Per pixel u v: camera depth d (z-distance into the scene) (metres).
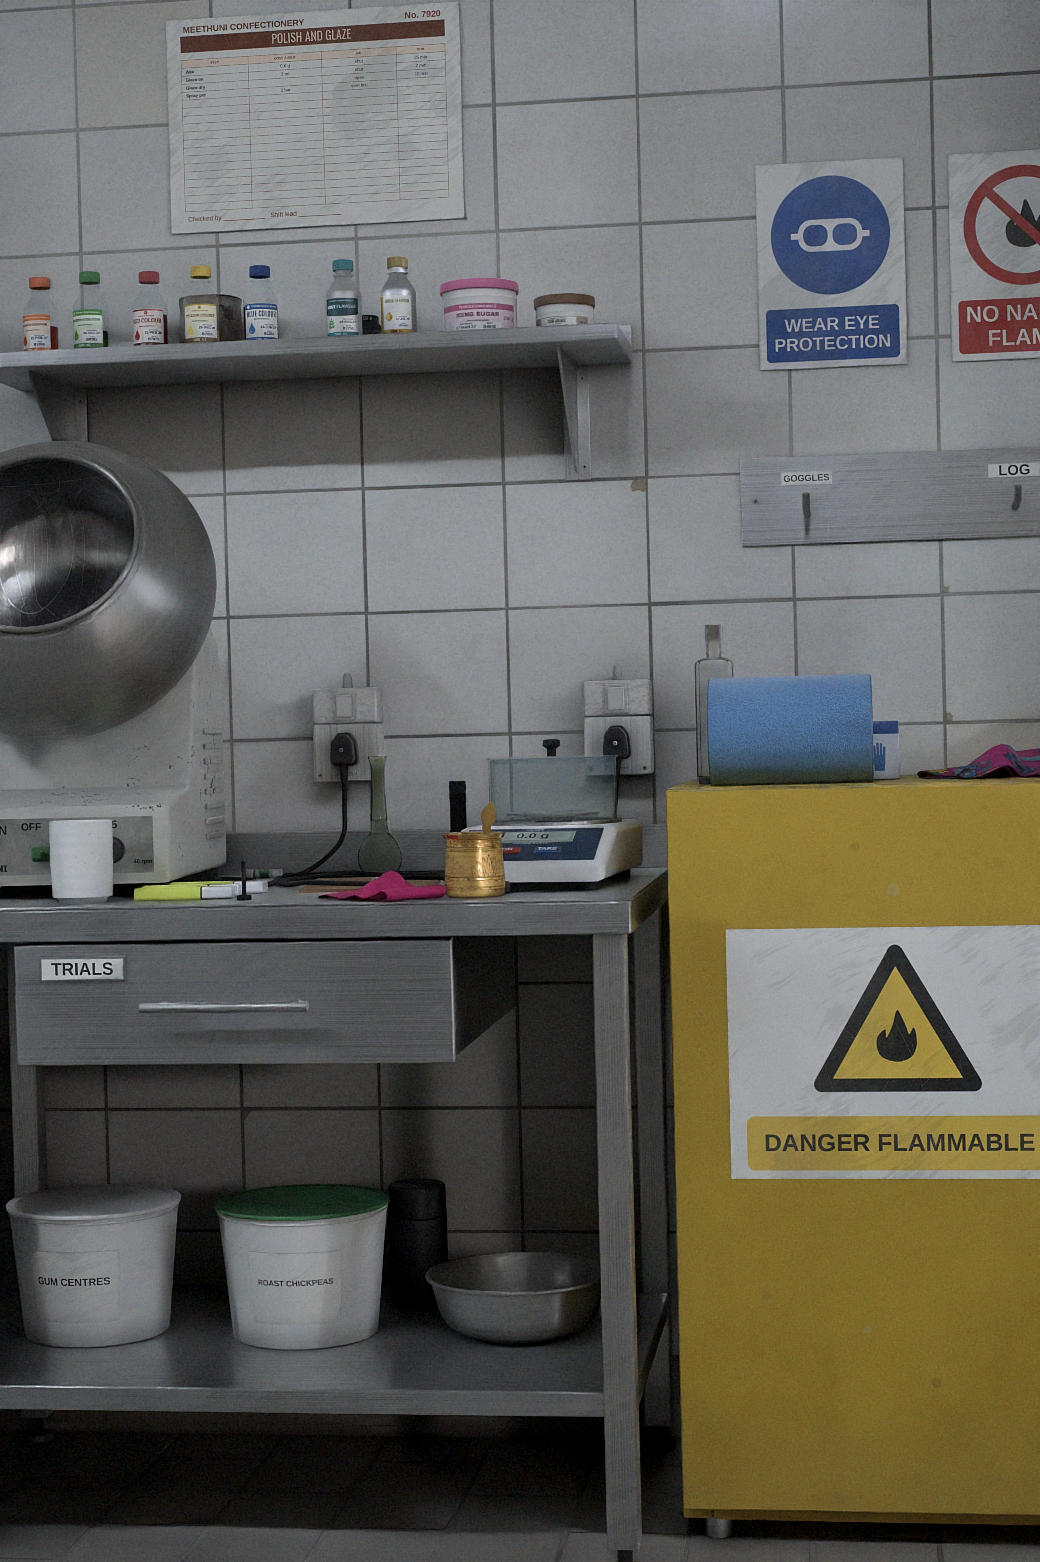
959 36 3.342
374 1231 3.155
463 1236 3.481
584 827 3.044
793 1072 2.950
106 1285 3.145
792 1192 2.955
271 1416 3.526
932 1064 2.927
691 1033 2.966
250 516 3.495
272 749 3.500
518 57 3.425
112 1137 3.547
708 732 3.010
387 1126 3.491
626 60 3.405
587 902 2.839
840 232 3.367
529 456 3.438
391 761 3.477
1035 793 2.903
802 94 3.373
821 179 3.369
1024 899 2.908
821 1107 2.947
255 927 2.893
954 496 3.355
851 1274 2.948
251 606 3.498
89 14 3.507
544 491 3.436
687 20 3.392
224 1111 3.523
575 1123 3.454
